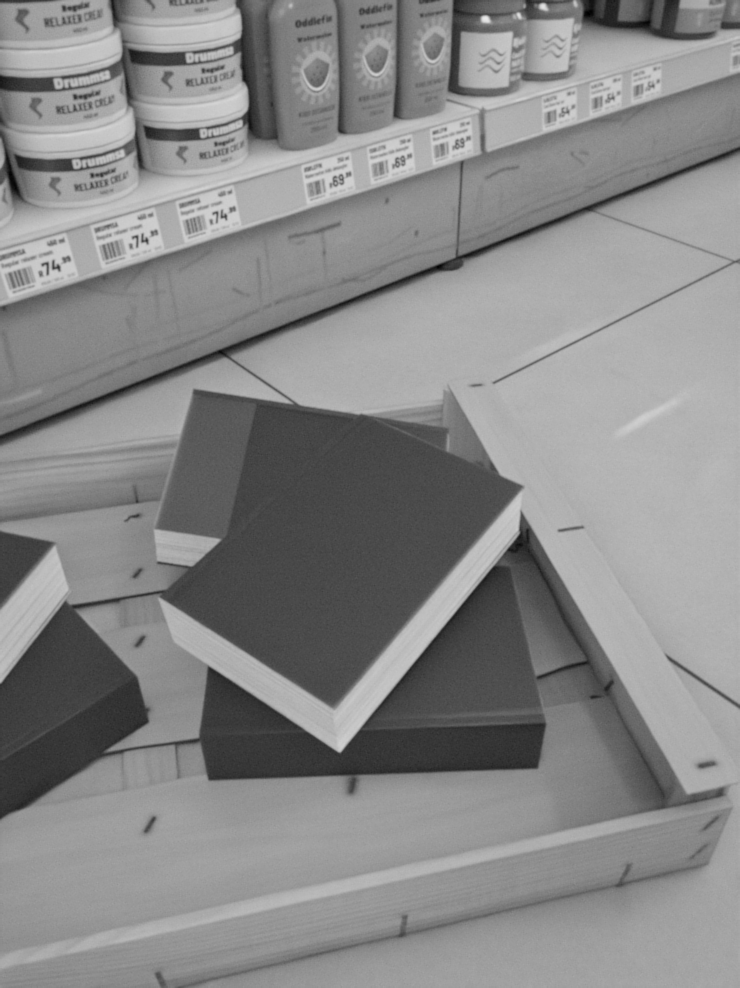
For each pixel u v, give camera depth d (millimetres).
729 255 1126
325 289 981
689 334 970
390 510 567
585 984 453
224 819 520
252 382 903
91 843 509
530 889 471
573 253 1135
